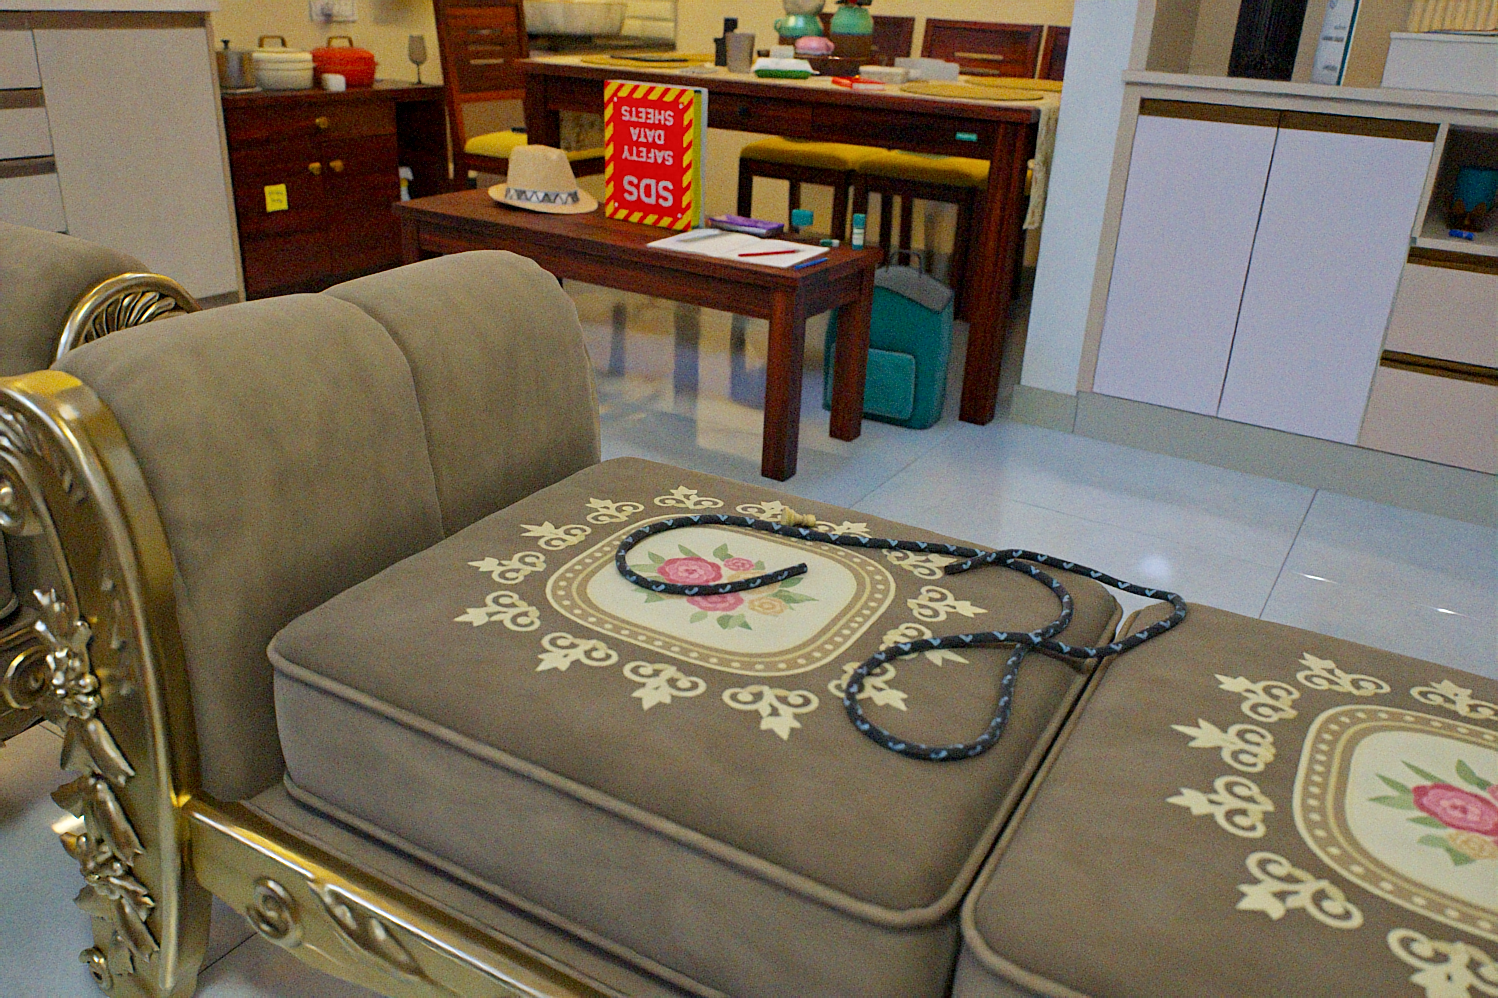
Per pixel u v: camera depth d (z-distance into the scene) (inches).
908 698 35.65
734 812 31.39
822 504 49.09
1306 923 27.73
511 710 34.88
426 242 114.44
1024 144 105.92
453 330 47.49
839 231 156.80
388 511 44.61
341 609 39.77
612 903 34.06
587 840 33.68
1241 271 102.03
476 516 49.10
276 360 40.85
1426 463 99.47
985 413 115.18
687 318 147.69
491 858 36.24
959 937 31.50
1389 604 84.90
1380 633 80.88
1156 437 110.75
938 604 41.14
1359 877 29.17
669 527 45.57
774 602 40.75
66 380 37.64
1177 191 102.70
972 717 35.26
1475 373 95.91
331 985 49.02
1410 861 29.81
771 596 41.13
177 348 39.04
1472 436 96.78
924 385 112.02
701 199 107.96
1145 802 31.75
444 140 159.72
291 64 140.50
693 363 130.53
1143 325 107.82
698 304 99.64
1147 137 102.60
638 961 34.22
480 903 37.20
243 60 133.01
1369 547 93.79
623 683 35.70
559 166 113.67
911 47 162.25
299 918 39.88
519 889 36.20
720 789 31.85
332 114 143.43
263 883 40.21
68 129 114.31
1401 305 96.49
